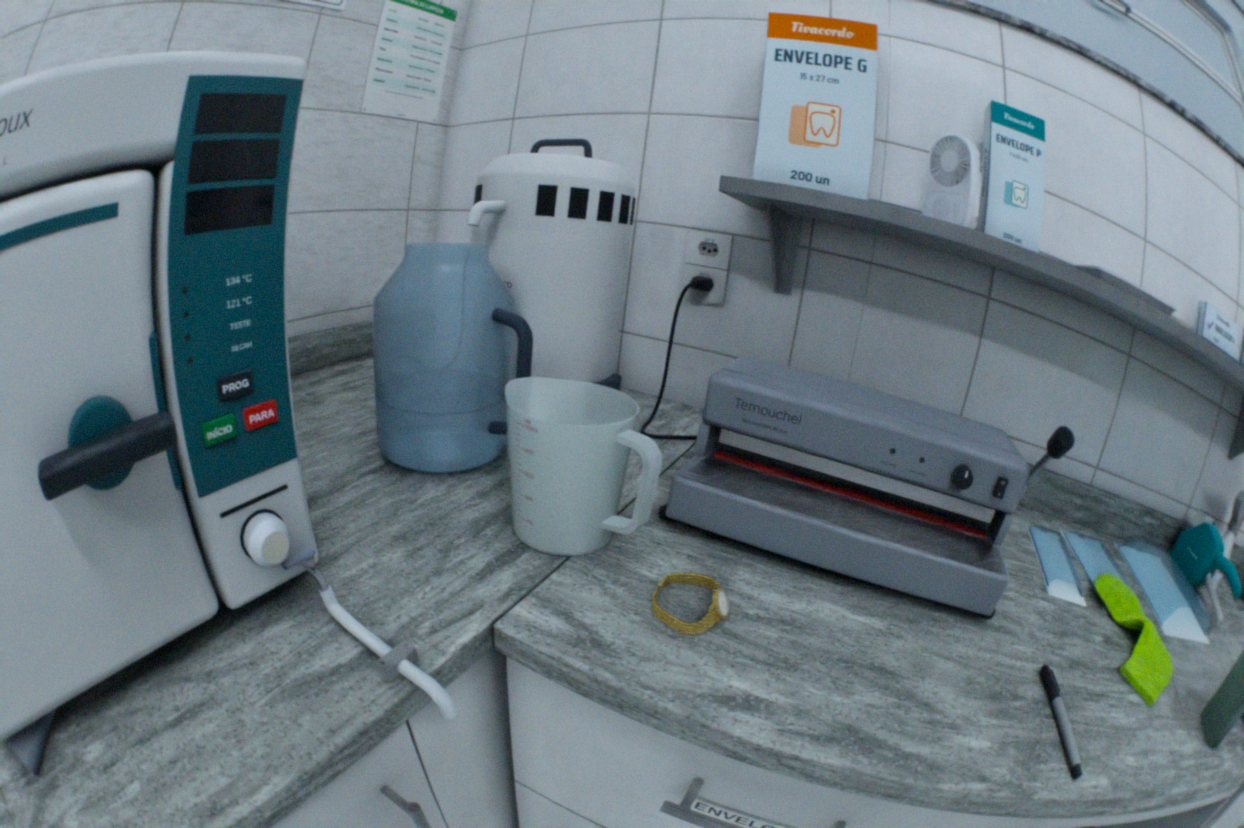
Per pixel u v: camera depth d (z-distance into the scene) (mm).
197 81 151
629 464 648
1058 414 589
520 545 461
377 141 815
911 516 462
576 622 376
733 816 328
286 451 301
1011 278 580
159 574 211
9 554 95
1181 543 430
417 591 379
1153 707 209
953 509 440
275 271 257
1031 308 575
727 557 480
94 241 133
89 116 95
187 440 225
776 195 553
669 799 358
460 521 482
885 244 666
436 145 953
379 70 736
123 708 167
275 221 244
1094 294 388
